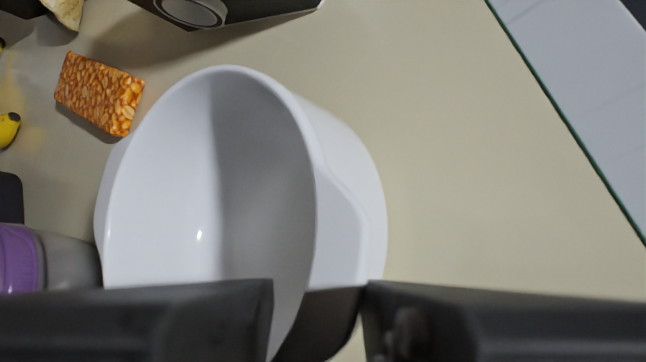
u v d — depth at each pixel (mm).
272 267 181
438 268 143
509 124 136
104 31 335
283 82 203
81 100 307
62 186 337
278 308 174
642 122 118
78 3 346
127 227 172
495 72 142
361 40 178
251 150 189
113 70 284
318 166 107
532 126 132
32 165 384
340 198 101
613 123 122
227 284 77
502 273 131
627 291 112
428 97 155
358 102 174
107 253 165
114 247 168
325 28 192
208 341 51
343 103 179
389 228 157
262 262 185
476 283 135
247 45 224
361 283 96
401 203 155
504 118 138
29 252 225
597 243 117
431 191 149
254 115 172
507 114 137
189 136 176
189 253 190
